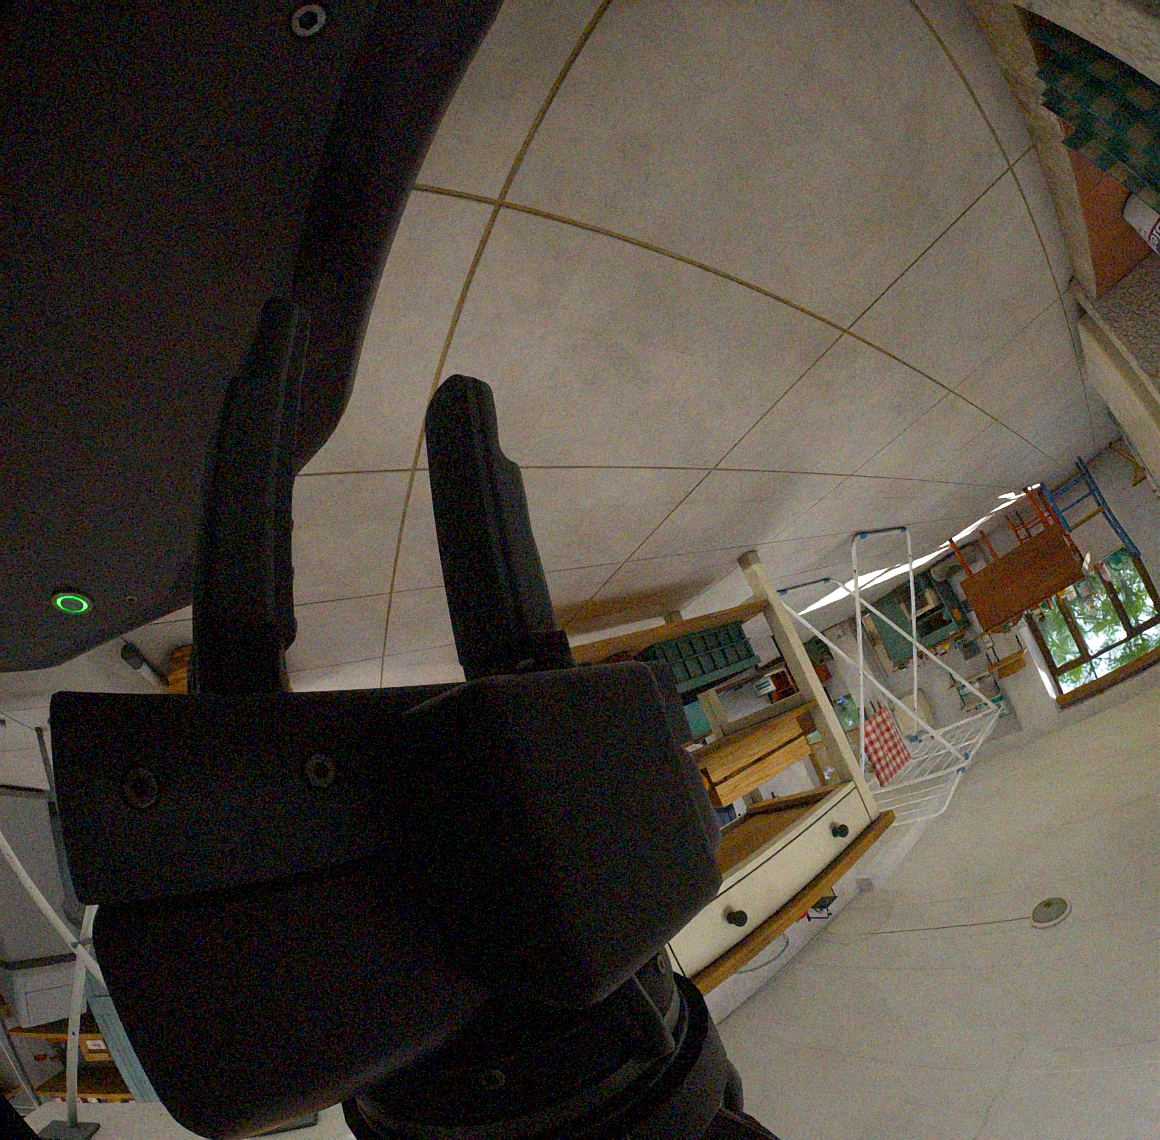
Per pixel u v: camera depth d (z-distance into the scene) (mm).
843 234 455
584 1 180
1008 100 306
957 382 924
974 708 4991
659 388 595
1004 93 297
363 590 705
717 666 1245
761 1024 2074
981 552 4843
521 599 99
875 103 304
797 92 284
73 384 59
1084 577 2611
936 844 3463
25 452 56
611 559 1035
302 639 745
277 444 63
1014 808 3217
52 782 425
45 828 582
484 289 366
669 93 263
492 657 100
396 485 535
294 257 78
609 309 447
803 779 3662
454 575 105
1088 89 173
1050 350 956
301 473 437
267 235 70
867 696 6000
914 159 374
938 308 646
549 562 919
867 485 1315
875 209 431
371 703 52
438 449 115
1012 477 2333
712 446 781
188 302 69
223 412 56
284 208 67
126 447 84
